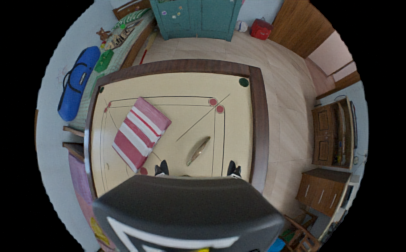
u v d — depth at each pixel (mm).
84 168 383
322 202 327
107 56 456
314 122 883
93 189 277
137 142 315
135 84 349
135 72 335
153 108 318
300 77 984
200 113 336
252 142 327
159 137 313
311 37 462
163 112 336
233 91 345
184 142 326
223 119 334
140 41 678
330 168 572
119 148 309
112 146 308
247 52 997
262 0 381
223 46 1002
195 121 333
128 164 302
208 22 725
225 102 340
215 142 327
